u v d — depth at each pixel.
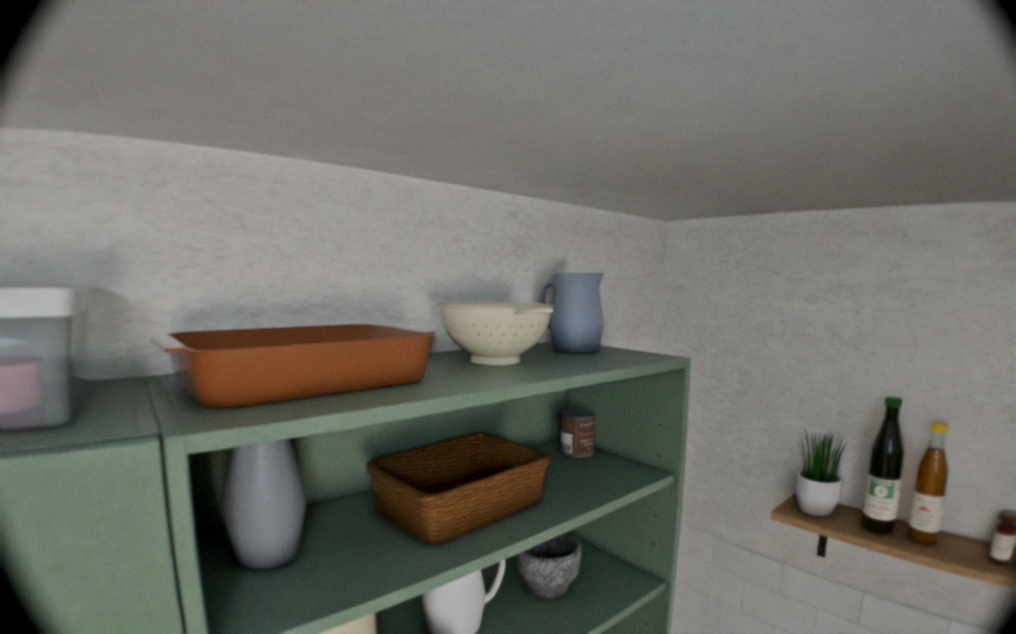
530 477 0.805
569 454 1.064
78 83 0.421
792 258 1.199
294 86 0.472
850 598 1.087
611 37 0.371
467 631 0.809
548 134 0.632
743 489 1.307
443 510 0.682
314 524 0.733
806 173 0.783
